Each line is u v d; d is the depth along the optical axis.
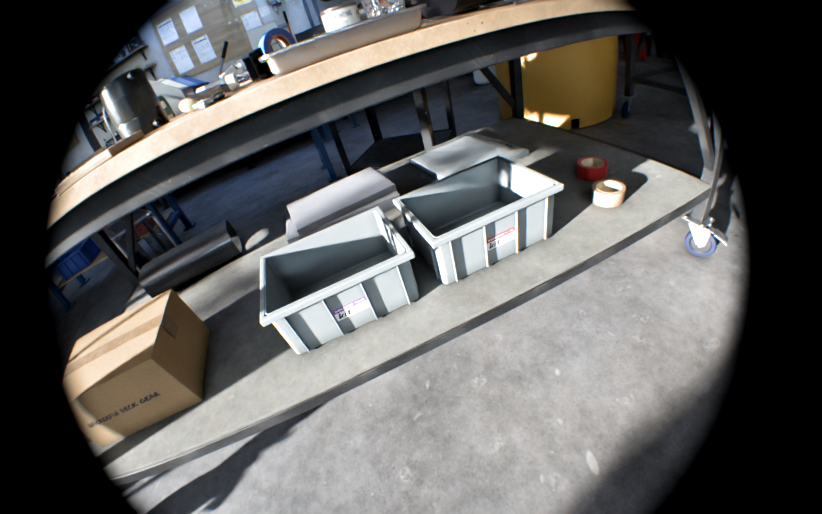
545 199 0.817
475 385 0.963
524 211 0.816
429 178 1.415
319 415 1.024
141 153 0.328
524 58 2.024
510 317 1.119
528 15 0.391
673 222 1.234
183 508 0.863
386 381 1.057
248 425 0.707
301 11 3.552
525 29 0.431
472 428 0.868
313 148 3.594
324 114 0.409
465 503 0.729
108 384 0.643
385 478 0.824
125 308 1.324
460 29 0.377
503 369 0.977
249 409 0.729
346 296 0.763
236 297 1.107
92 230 0.372
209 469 0.958
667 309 0.954
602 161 1.064
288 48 0.351
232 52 3.527
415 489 0.784
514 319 1.107
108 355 0.713
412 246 1.044
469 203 1.071
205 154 0.383
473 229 0.770
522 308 1.134
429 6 0.662
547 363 0.950
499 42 0.431
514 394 0.908
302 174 2.969
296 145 3.954
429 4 0.658
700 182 0.904
